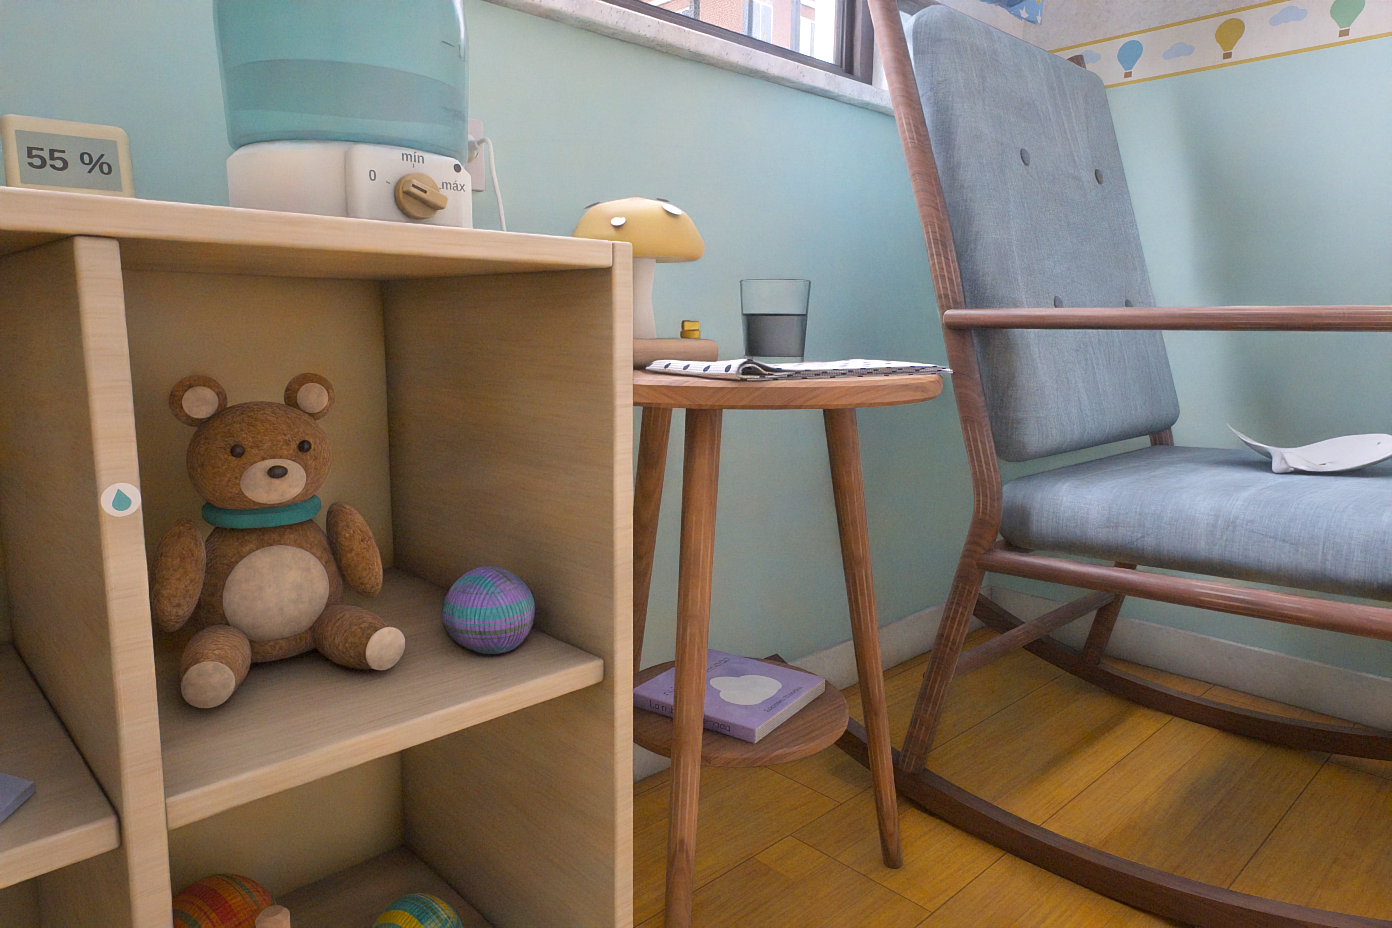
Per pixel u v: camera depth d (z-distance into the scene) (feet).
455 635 2.161
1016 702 4.783
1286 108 4.586
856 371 2.512
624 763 2.210
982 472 3.351
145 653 1.461
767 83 4.039
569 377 2.178
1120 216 4.290
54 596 1.771
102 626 1.460
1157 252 5.075
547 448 2.275
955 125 3.473
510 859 2.609
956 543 5.671
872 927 3.004
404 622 2.432
